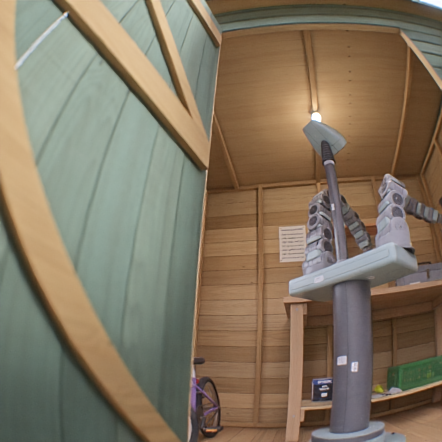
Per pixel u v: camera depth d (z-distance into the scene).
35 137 0.353
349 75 1.681
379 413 1.577
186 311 0.656
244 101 1.977
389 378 1.554
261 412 1.858
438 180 1.980
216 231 2.623
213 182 2.729
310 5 1.289
